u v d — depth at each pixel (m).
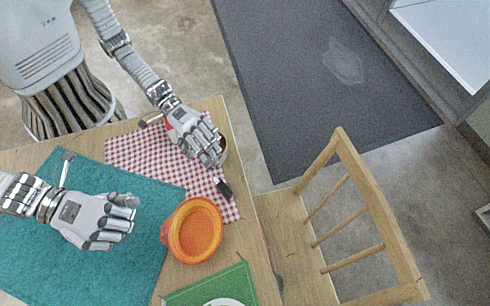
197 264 0.748
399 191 1.585
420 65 2.171
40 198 0.623
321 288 0.950
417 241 1.426
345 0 2.780
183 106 0.897
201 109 1.061
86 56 2.103
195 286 0.714
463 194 1.595
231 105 1.893
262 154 1.679
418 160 1.714
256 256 0.767
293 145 1.725
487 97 1.664
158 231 0.789
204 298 0.700
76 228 0.586
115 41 1.059
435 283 1.317
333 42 2.360
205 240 0.782
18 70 0.834
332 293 0.943
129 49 1.058
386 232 0.736
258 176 1.593
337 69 2.161
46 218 0.605
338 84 2.063
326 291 0.945
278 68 2.131
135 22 2.383
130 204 0.614
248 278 0.731
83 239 0.579
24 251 0.743
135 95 1.901
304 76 2.094
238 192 0.873
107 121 1.239
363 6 2.683
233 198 0.861
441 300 1.277
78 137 0.961
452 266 1.365
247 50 2.237
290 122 1.830
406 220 1.488
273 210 1.100
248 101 1.920
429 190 1.598
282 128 1.797
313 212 1.018
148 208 0.826
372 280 1.310
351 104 1.953
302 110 1.896
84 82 1.058
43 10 0.798
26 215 0.608
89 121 1.115
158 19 2.425
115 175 0.875
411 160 1.711
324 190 1.564
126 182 0.870
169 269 0.738
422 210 1.525
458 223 1.494
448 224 1.487
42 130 1.034
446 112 1.958
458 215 1.520
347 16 2.606
